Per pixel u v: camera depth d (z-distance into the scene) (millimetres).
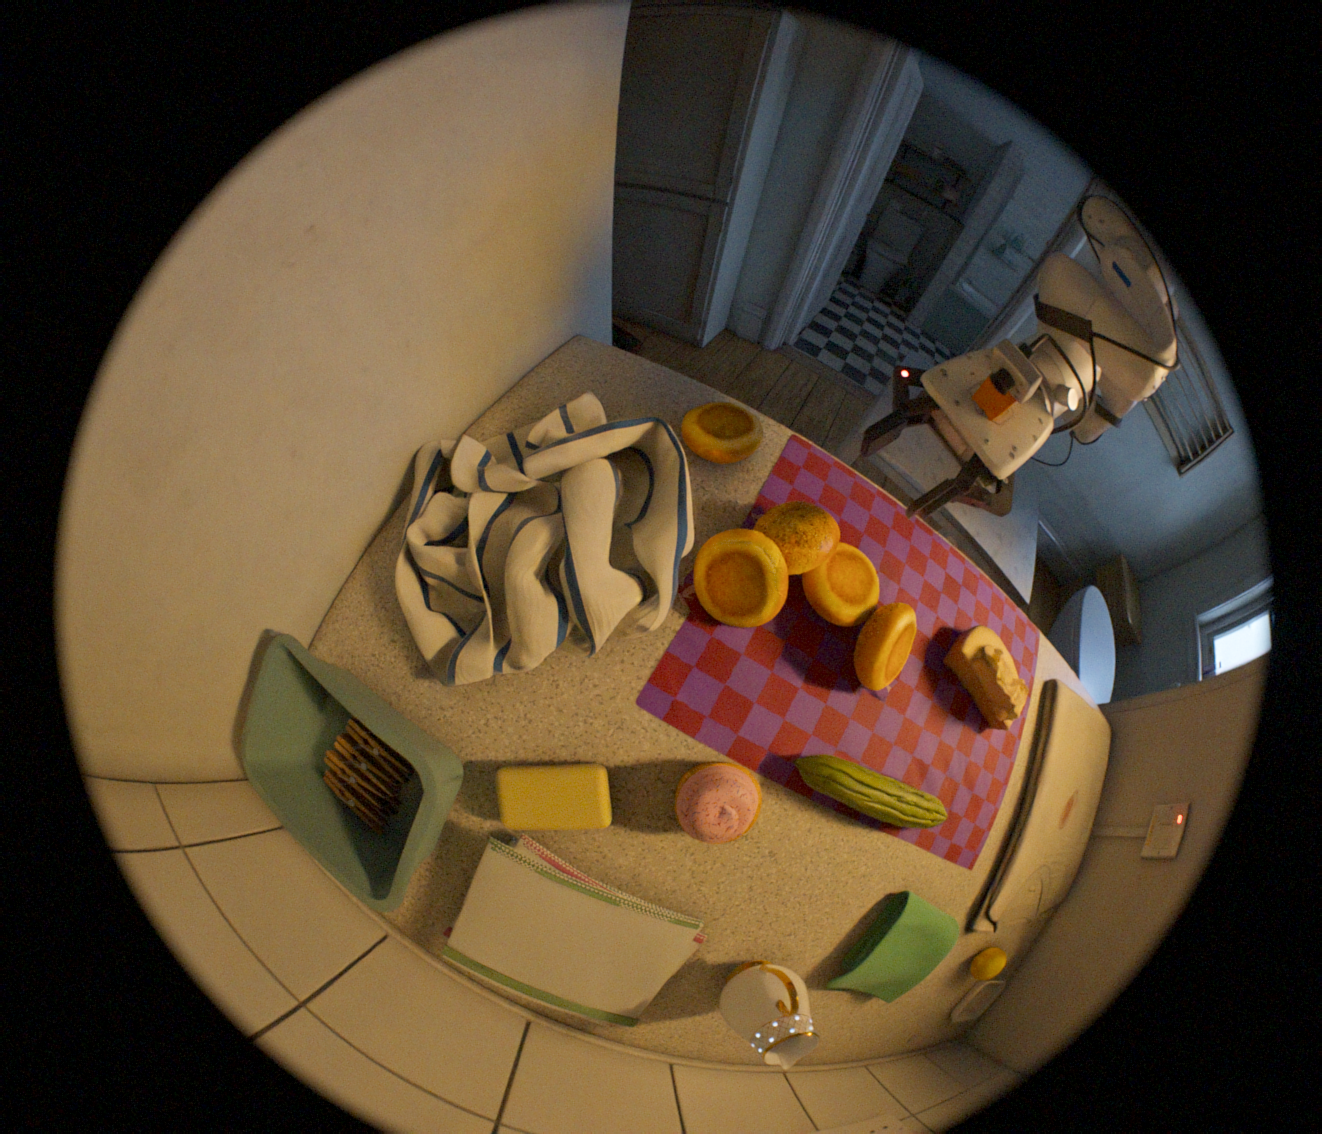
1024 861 233
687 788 228
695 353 1603
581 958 187
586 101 104
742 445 307
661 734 273
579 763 261
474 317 246
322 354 143
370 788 212
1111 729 310
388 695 257
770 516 291
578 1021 181
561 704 272
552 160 156
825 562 282
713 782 221
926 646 312
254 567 169
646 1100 95
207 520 112
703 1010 195
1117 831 178
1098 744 284
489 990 181
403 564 255
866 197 912
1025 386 133
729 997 172
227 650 157
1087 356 125
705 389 373
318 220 63
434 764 196
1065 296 95
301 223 54
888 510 351
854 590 279
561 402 351
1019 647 325
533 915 194
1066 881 210
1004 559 489
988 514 513
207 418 81
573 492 246
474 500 261
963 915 227
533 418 343
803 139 558
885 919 228
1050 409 167
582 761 261
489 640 240
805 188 788
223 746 157
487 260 208
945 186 1010
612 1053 156
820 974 211
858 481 357
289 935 87
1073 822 247
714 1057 169
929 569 337
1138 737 233
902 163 996
